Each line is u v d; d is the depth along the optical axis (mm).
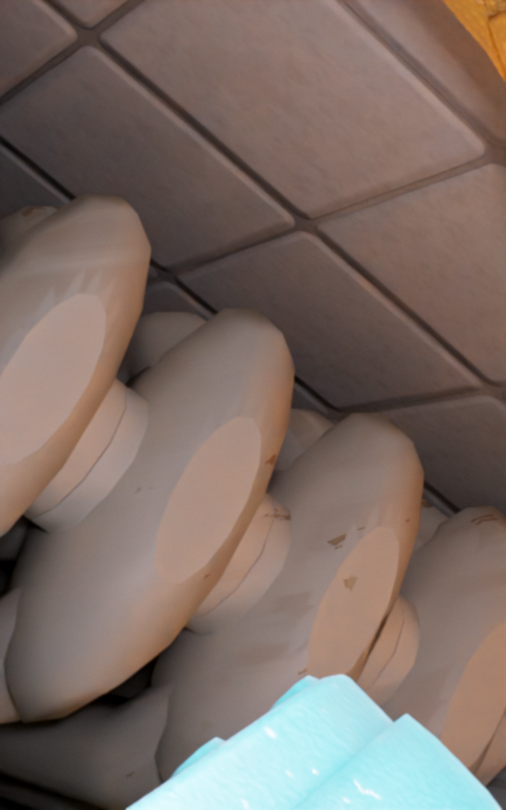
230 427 426
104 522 412
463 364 554
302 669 432
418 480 476
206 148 504
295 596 440
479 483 642
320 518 453
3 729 545
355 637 443
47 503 419
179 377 441
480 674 470
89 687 406
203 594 425
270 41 433
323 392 636
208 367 436
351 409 638
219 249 565
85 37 477
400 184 468
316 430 511
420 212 476
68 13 469
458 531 514
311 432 508
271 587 444
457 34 390
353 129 453
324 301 562
